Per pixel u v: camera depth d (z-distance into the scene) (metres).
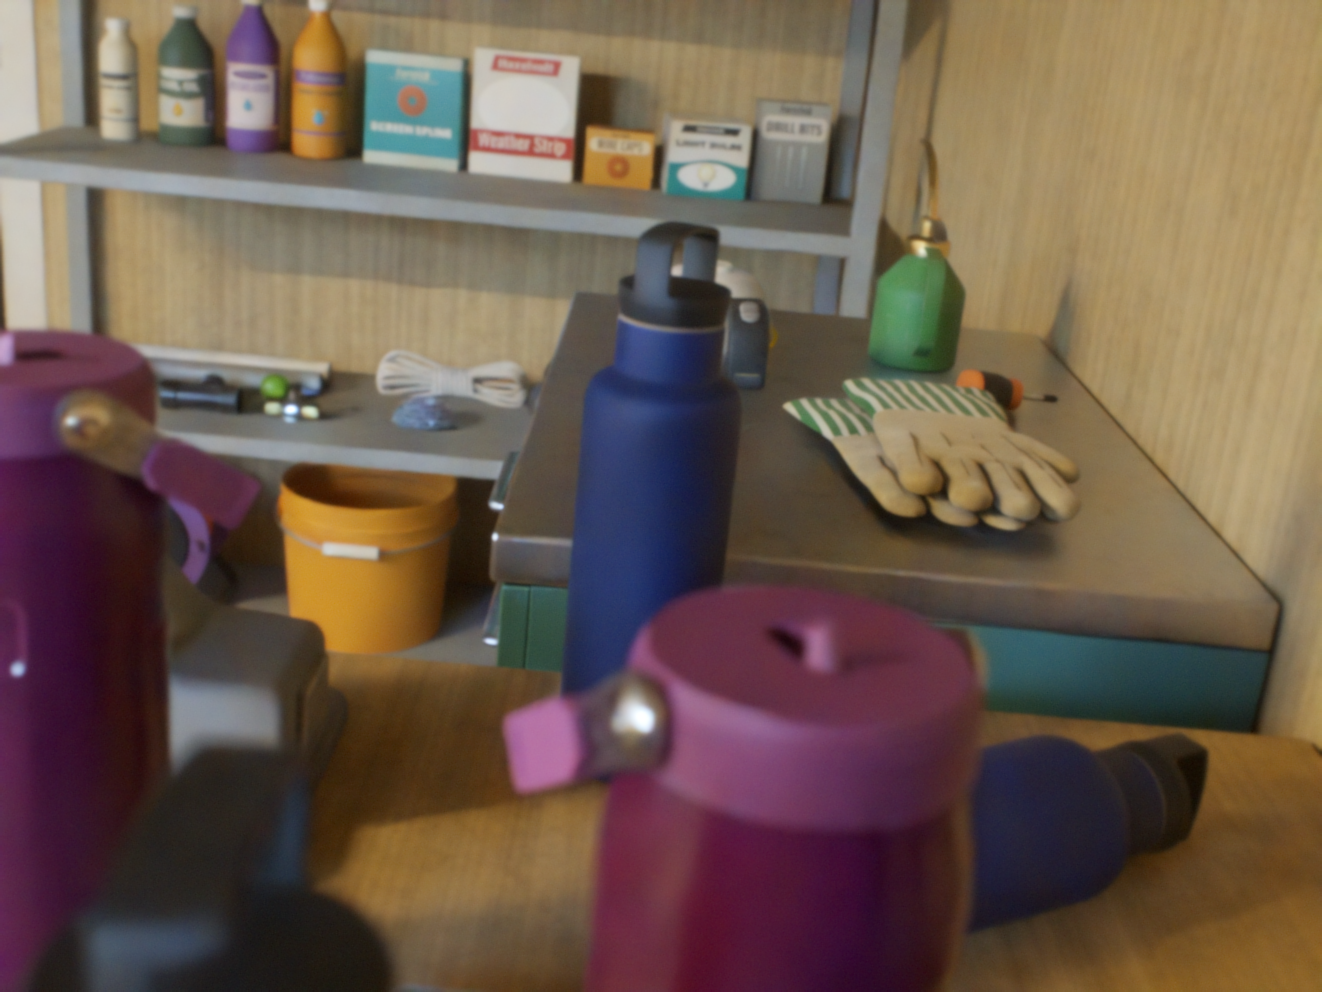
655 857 0.302
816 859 0.289
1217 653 0.917
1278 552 0.928
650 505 0.685
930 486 0.967
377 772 0.731
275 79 2.528
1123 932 0.663
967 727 0.299
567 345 1.329
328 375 2.752
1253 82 1.038
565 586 0.910
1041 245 1.577
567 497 0.968
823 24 2.616
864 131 2.259
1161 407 1.163
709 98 2.661
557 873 0.666
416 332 2.808
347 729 0.767
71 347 0.475
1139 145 1.278
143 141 2.559
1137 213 1.266
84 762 0.472
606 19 2.620
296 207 2.737
